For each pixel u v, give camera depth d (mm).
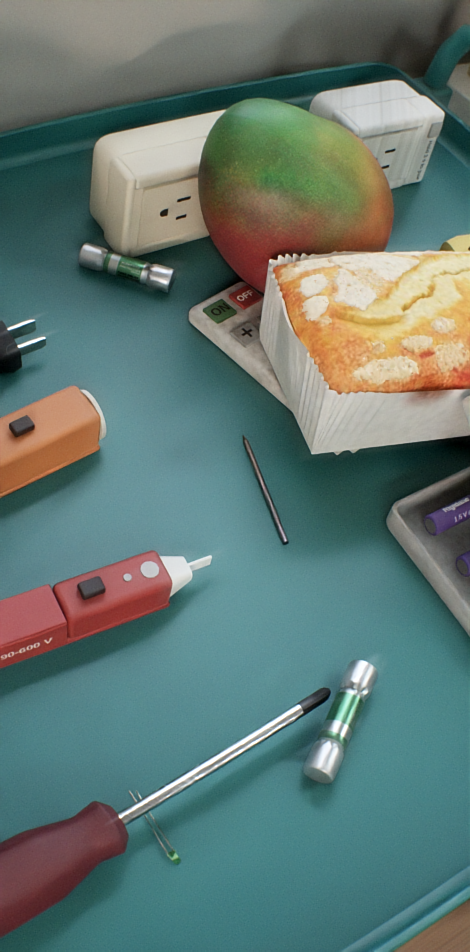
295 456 469
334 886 349
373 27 766
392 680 405
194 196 522
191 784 351
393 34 785
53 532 425
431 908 343
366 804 370
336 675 403
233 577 424
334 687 399
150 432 465
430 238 589
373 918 343
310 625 415
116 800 358
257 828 359
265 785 370
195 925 333
